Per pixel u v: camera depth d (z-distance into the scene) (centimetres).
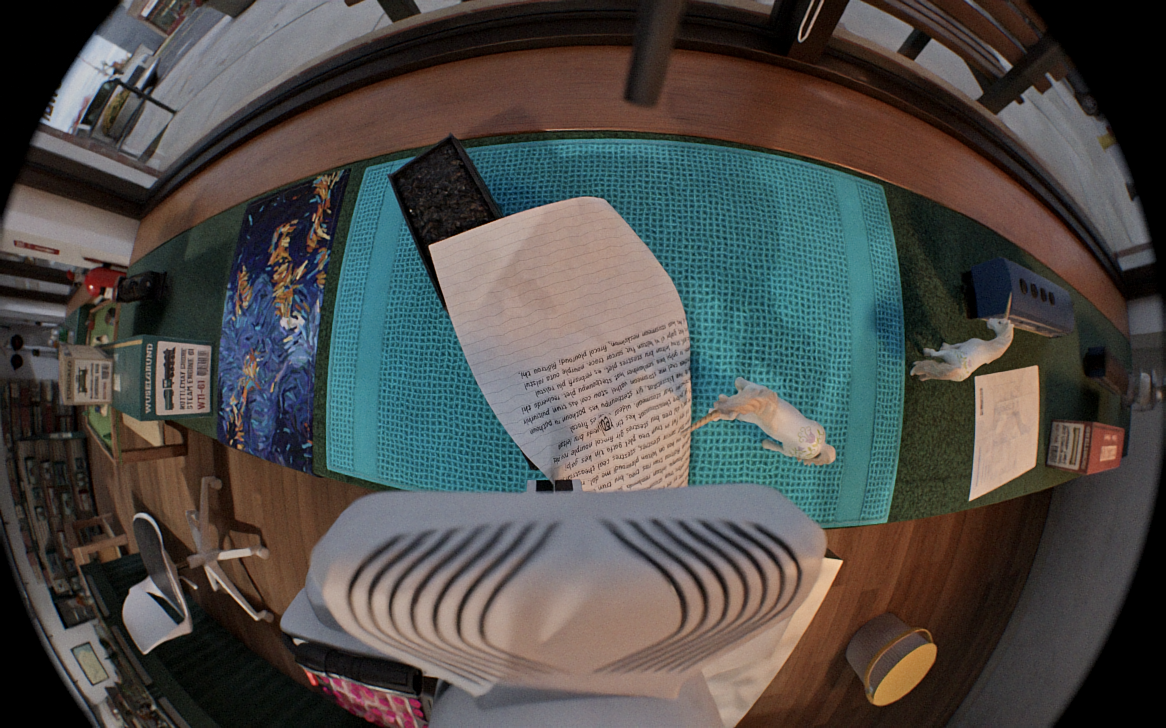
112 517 150.7
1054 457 21.7
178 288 43.9
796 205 31.0
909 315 29.4
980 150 25.1
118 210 39.8
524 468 34.0
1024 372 25.6
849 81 28.5
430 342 35.2
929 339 28.9
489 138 35.3
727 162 31.9
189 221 44.4
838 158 30.4
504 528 5.1
